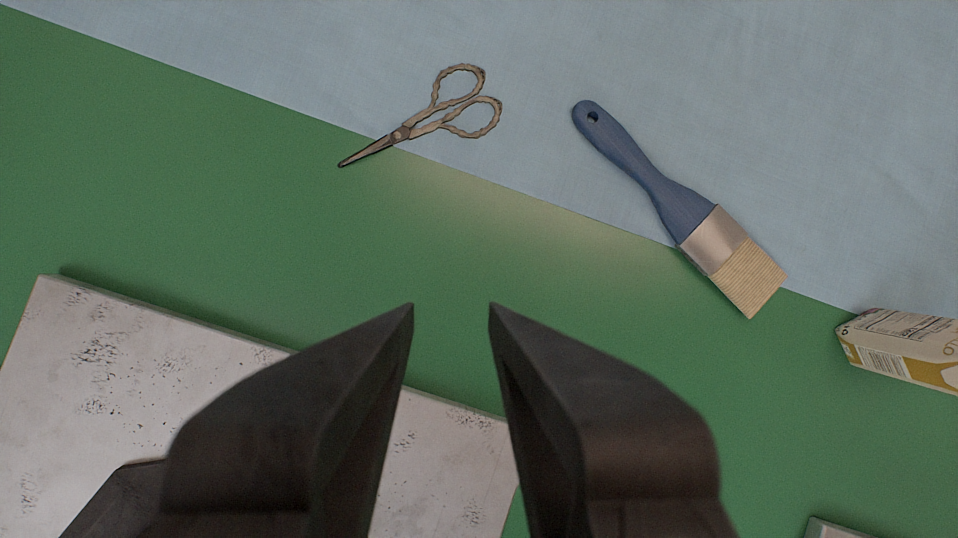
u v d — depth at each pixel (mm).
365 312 369
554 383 86
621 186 390
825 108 409
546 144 385
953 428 413
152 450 336
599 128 378
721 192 398
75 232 351
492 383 377
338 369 91
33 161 350
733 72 402
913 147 416
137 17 358
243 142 364
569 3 390
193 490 65
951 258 416
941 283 415
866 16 415
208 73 362
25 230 348
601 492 69
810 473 400
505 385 124
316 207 368
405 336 132
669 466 70
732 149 400
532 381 97
